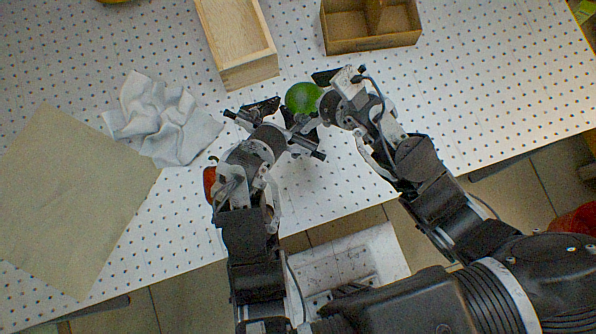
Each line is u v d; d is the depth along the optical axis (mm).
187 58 958
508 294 392
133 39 968
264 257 586
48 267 859
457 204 635
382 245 1134
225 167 586
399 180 636
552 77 947
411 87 942
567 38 968
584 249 403
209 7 975
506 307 387
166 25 976
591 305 382
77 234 873
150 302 1559
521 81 945
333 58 957
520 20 977
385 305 368
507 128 922
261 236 580
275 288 599
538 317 383
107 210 883
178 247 868
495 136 918
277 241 653
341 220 1622
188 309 1553
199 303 1557
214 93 940
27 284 853
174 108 893
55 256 863
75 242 869
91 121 926
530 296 389
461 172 901
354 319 388
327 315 468
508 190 1646
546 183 1652
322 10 917
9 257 863
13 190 893
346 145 914
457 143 915
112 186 894
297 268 1122
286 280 620
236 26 965
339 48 929
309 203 887
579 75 948
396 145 598
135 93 900
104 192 891
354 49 942
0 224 877
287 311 610
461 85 943
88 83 945
